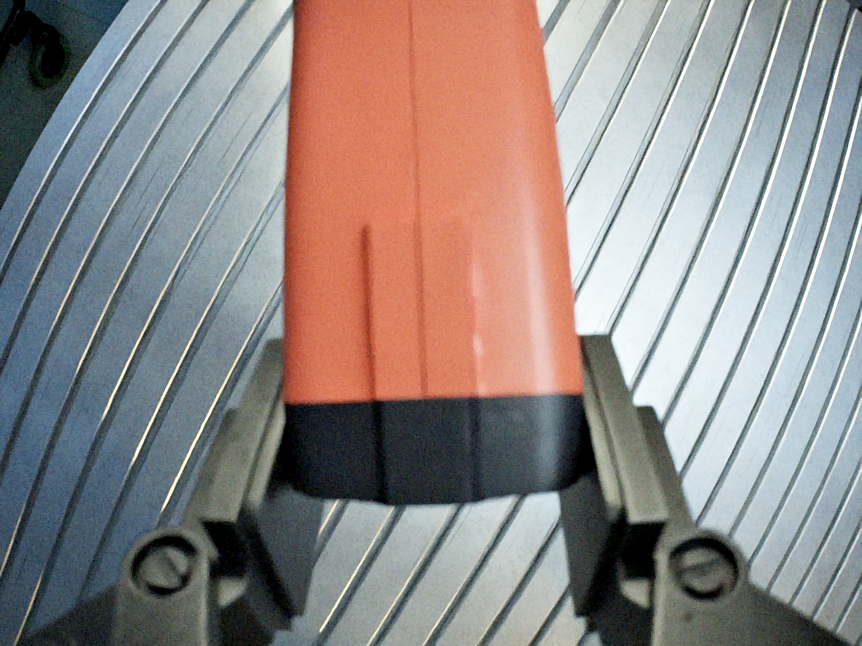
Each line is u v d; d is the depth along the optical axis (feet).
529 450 0.240
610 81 1.656
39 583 1.513
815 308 1.667
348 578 1.564
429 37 0.259
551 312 0.248
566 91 1.687
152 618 0.187
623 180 1.645
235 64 1.601
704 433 1.651
